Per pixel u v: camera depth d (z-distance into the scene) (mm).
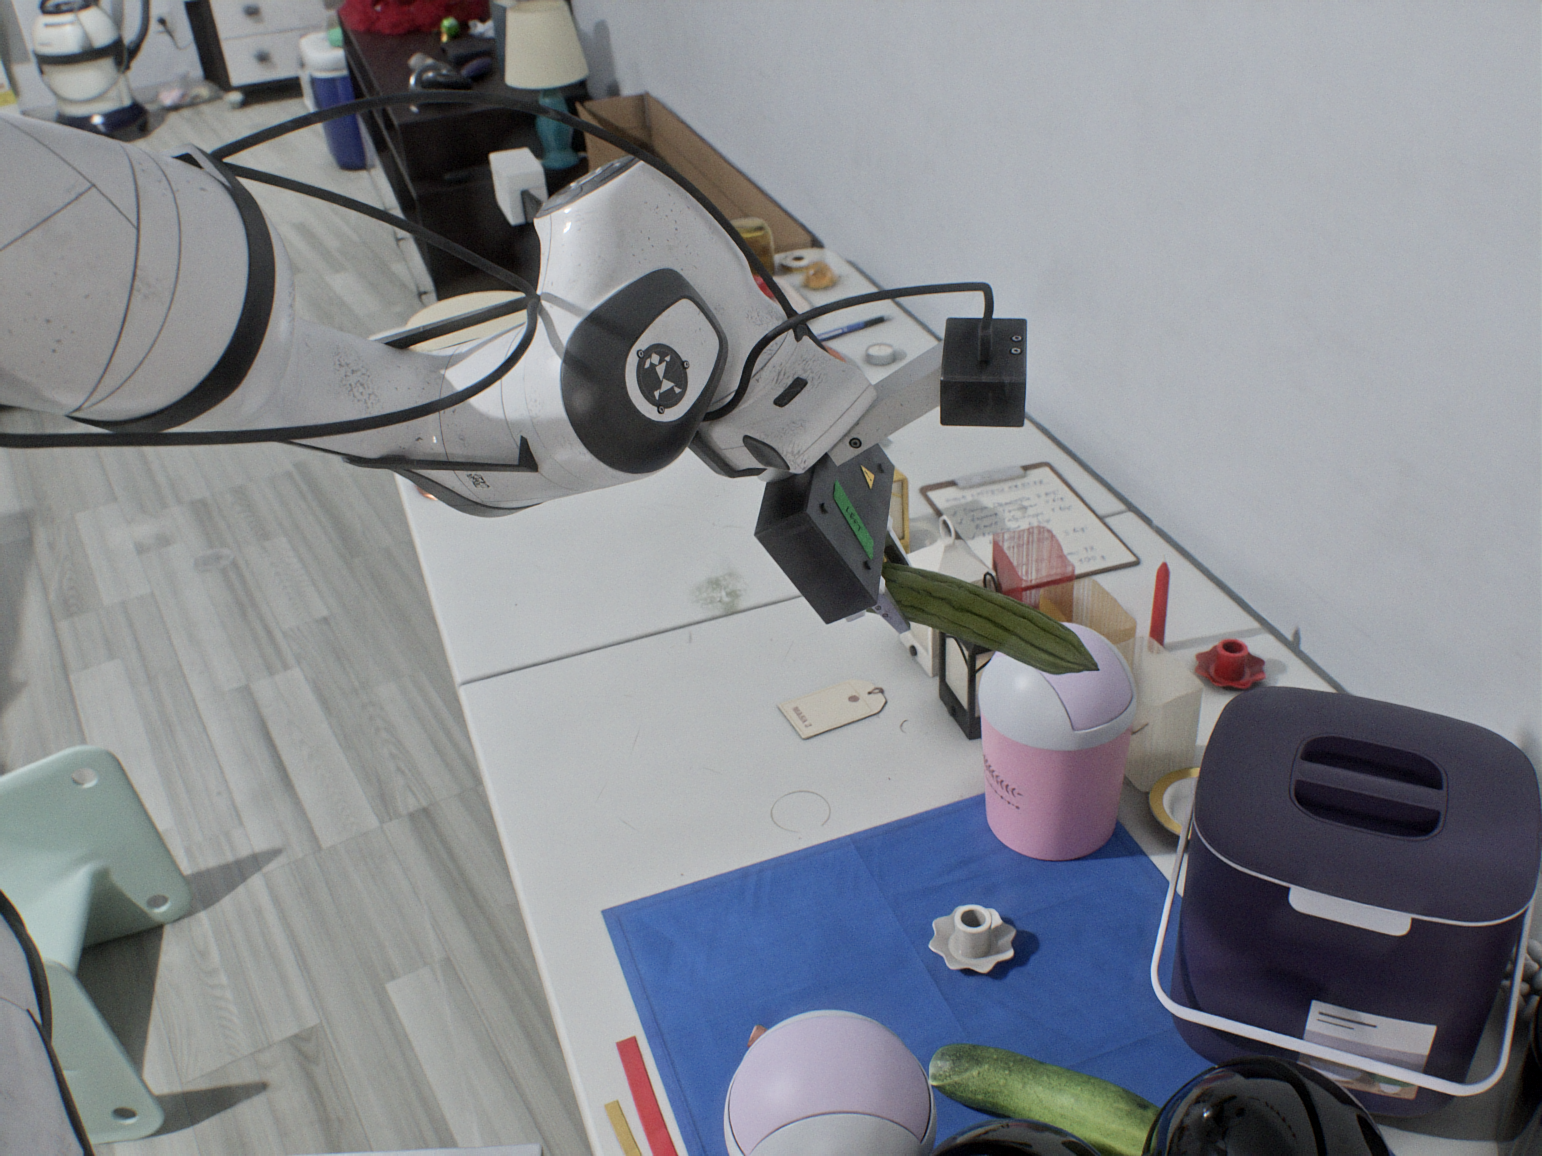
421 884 2193
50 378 531
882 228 2131
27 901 1992
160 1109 1815
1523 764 900
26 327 511
